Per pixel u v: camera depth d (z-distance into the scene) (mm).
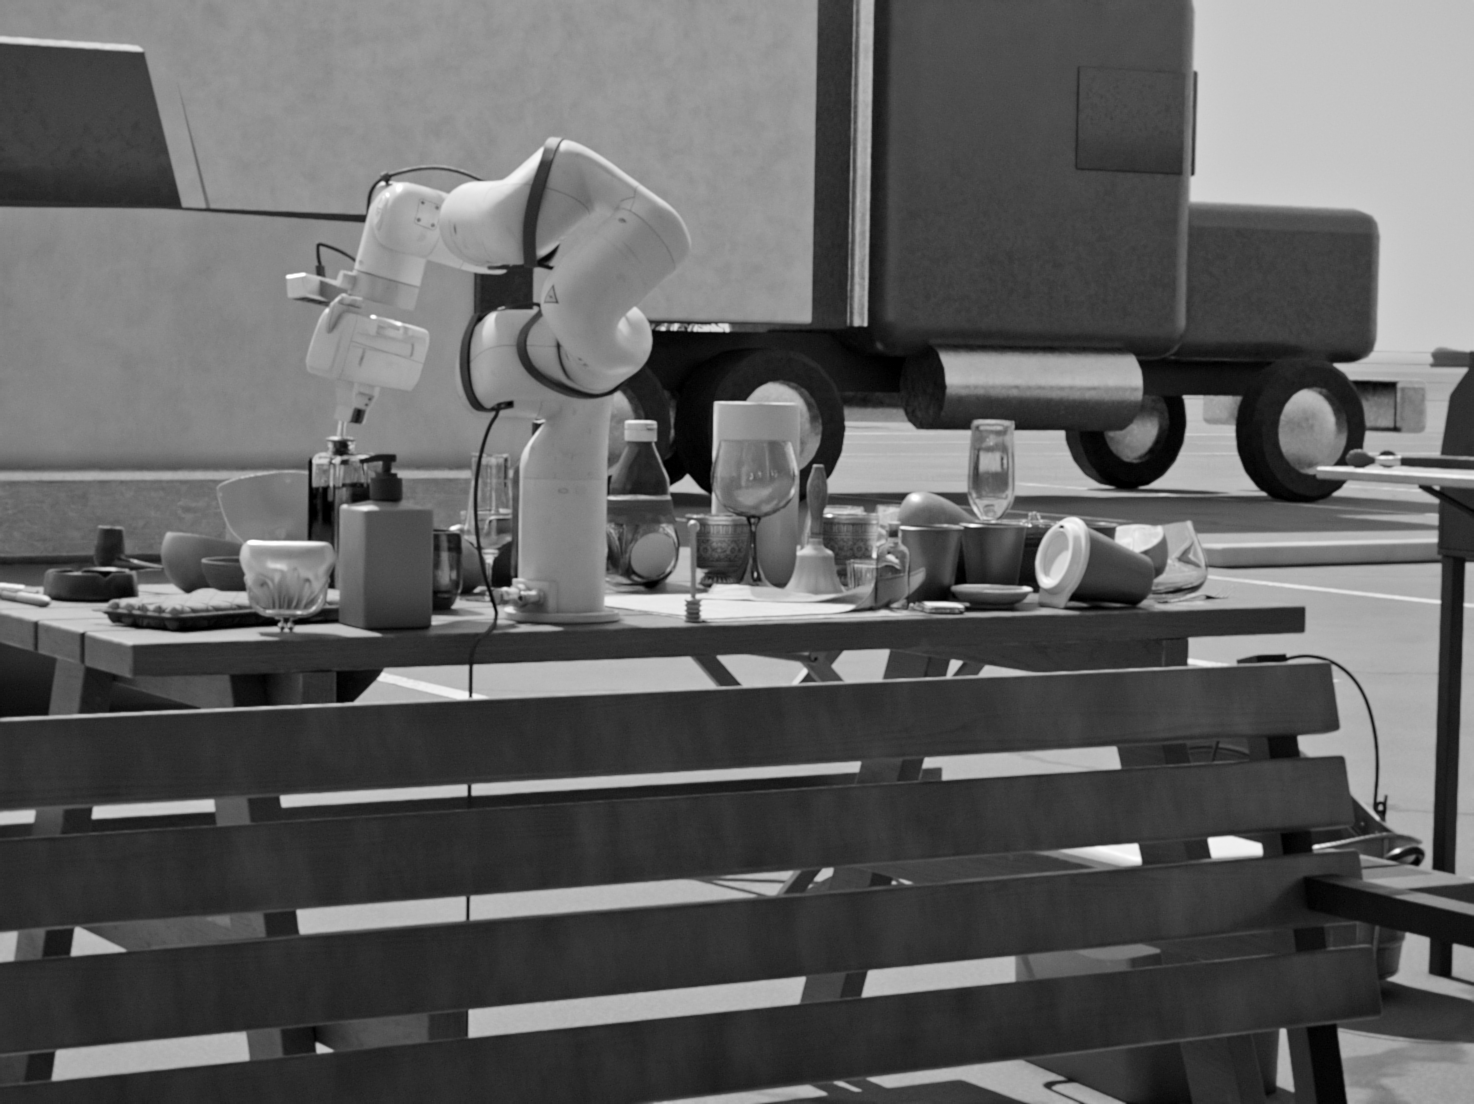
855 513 4207
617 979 2109
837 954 2196
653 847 2142
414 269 3558
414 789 4271
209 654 3207
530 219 3233
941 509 3945
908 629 3631
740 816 2180
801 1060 2166
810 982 4589
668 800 2155
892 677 4393
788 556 4143
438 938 2051
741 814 2180
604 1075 2090
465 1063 2043
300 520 3816
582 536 3488
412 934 2043
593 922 2108
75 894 1939
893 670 4390
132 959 1948
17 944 3932
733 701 2195
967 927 2253
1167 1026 2322
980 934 2257
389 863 2045
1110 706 2353
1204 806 2378
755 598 3841
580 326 3187
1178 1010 2330
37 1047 1909
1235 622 3871
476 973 2060
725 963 2151
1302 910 2405
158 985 1953
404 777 2062
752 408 4109
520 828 2095
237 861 1994
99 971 1937
